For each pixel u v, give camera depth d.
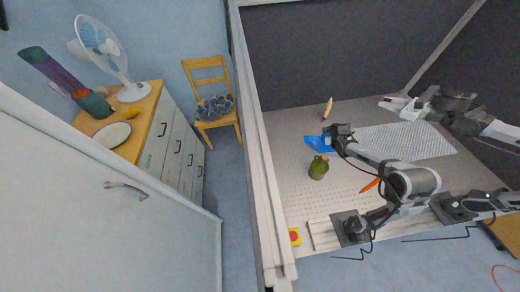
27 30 0.785
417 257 1.223
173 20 1.183
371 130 1.035
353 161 0.913
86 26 0.697
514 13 0.700
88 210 0.390
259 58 0.846
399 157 0.915
